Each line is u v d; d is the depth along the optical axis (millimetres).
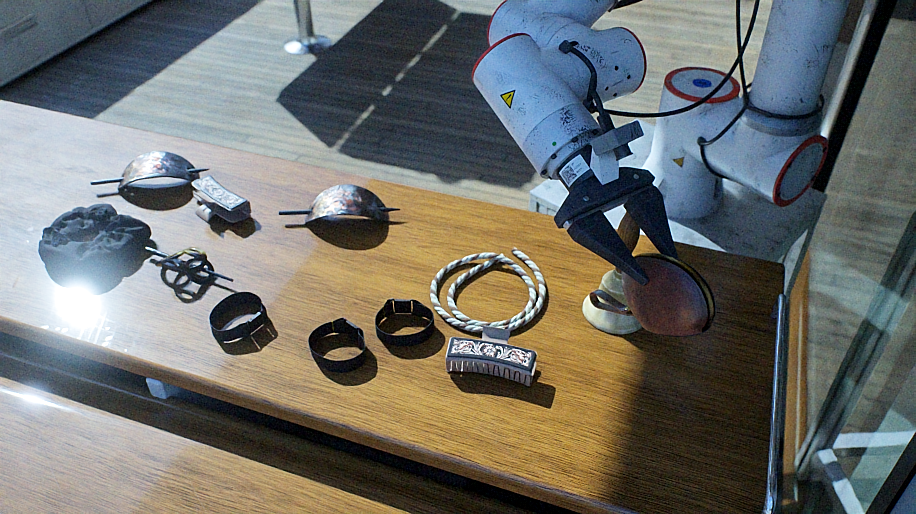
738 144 1115
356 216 1125
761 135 1074
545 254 1055
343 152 2851
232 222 1104
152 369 906
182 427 907
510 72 781
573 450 807
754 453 803
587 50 817
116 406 932
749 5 3889
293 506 825
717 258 1046
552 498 778
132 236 1053
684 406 851
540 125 762
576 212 731
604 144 713
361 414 845
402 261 1046
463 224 1108
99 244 1035
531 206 1356
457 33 3658
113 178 1176
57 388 955
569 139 749
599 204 751
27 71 3345
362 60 3442
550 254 1055
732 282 1008
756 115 1071
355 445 1294
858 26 1748
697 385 874
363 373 891
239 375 890
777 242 1226
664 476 782
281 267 1038
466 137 2927
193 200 1159
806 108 1048
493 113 3067
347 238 1085
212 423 911
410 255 1055
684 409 847
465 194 2638
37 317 967
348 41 3598
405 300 953
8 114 1364
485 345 883
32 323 959
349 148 2872
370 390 871
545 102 764
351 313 968
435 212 1131
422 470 1255
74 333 945
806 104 1043
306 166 1229
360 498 832
